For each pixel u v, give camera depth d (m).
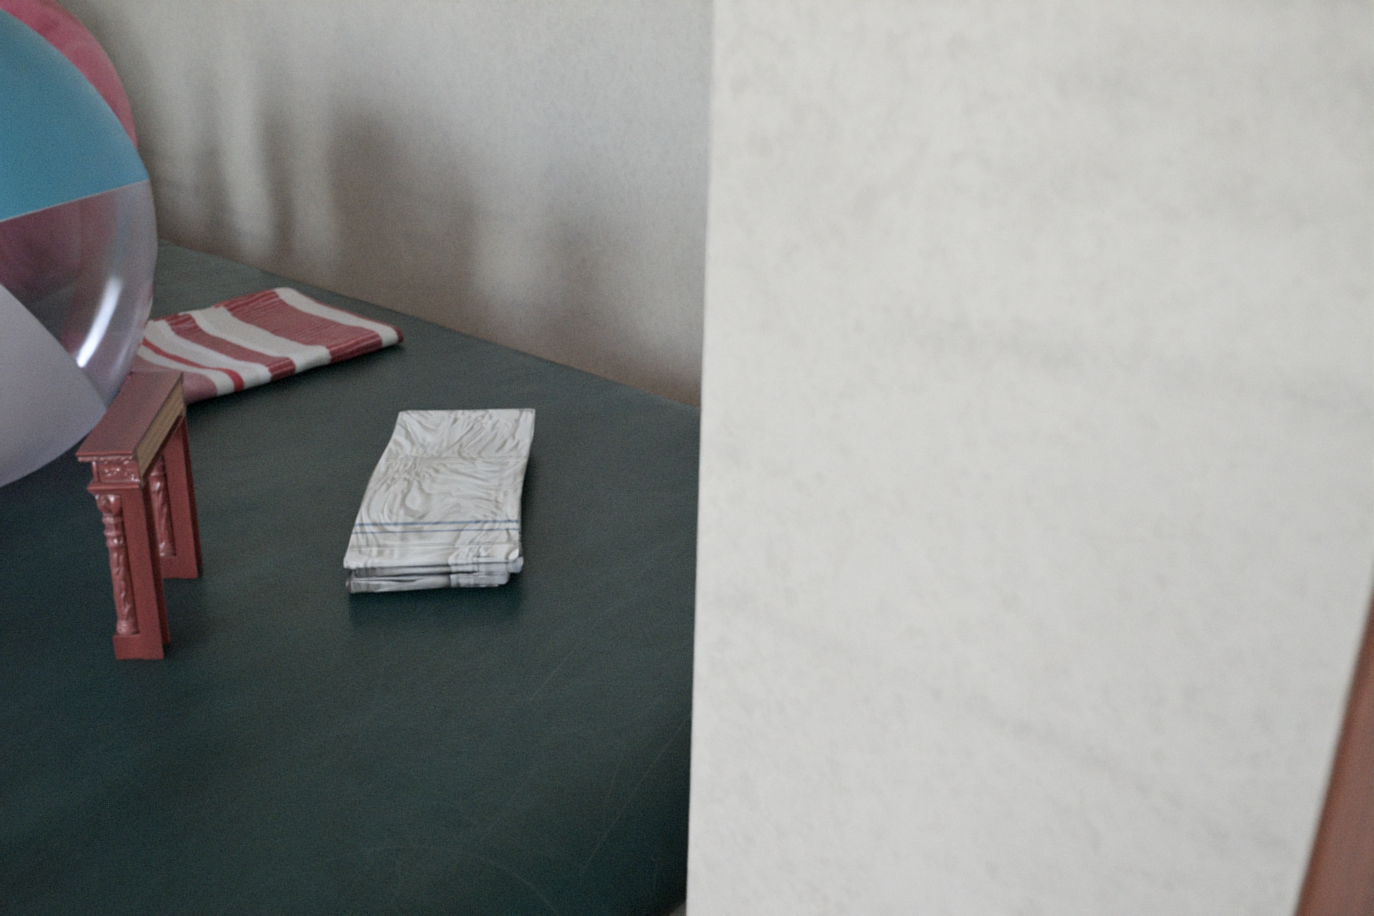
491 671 0.695
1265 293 0.326
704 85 1.287
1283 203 0.318
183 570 0.777
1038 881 0.415
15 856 0.558
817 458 0.426
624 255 1.411
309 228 1.750
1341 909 0.224
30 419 0.819
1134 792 0.385
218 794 0.599
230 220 1.860
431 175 1.572
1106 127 0.340
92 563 0.794
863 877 0.462
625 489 0.914
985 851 0.425
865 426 0.411
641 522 0.866
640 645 0.723
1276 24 0.308
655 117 1.336
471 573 0.780
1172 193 0.333
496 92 1.468
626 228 1.400
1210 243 0.331
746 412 0.439
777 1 0.391
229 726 0.645
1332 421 0.324
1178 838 0.380
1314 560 0.335
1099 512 0.369
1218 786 0.368
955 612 0.408
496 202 1.514
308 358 1.103
